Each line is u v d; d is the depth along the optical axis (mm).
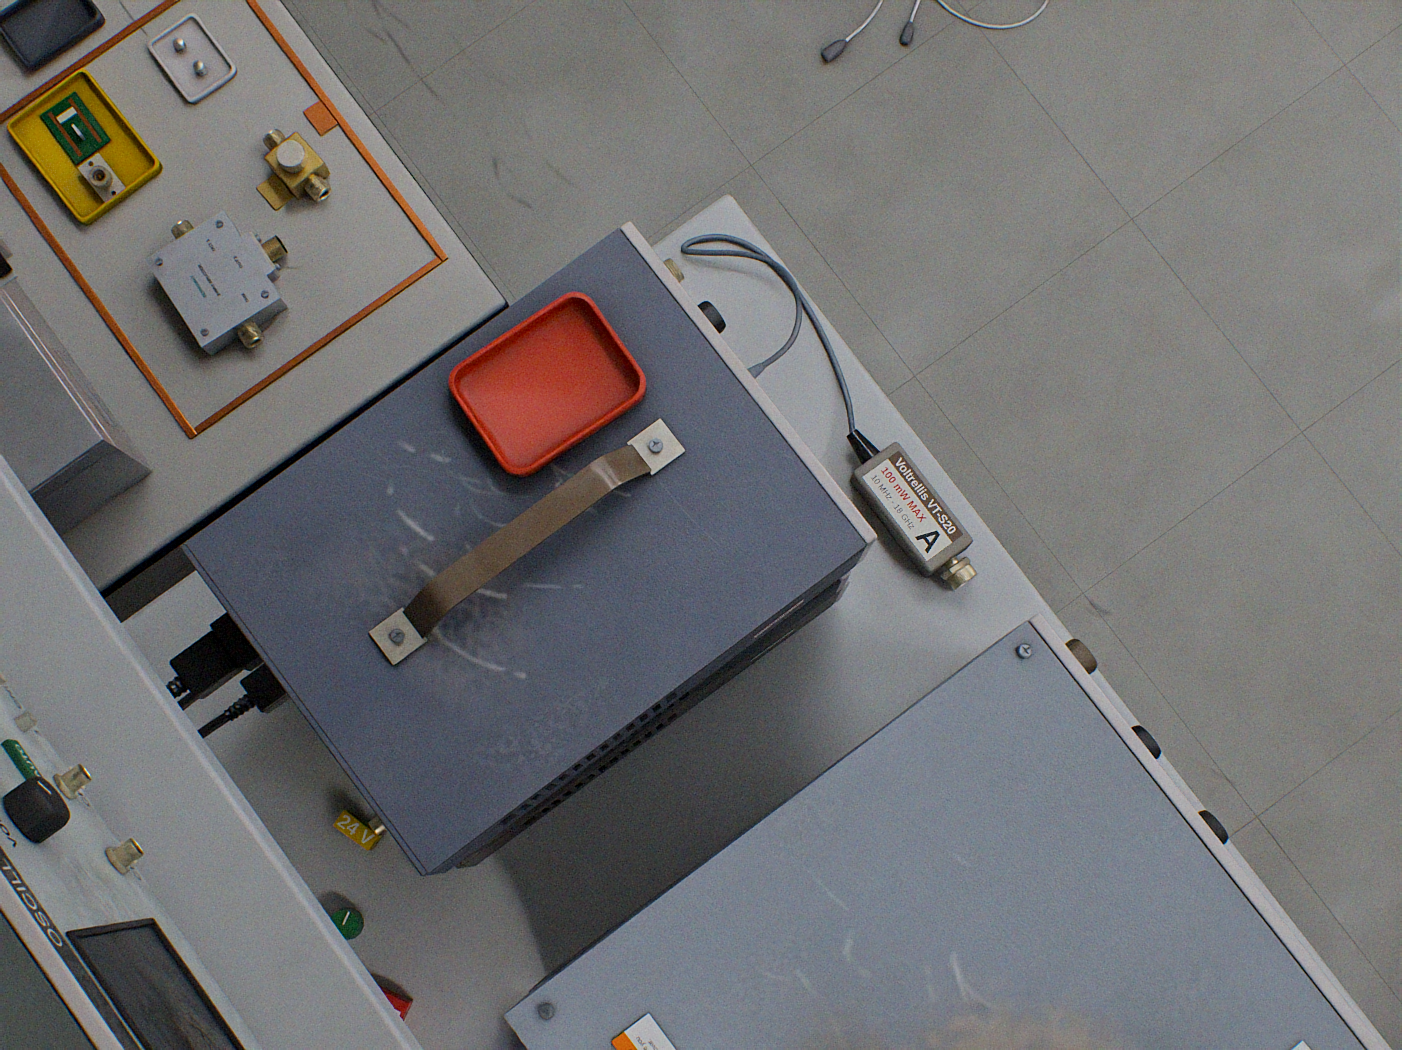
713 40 2247
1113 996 1042
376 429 1058
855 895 1050
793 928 1048
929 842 1053
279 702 1262
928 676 1314
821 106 2236
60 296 1476
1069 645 1112
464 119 2238
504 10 2254
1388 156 2222
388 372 1466
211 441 1461
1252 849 2127
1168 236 2213
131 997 712
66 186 1483
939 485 1330
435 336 1469
